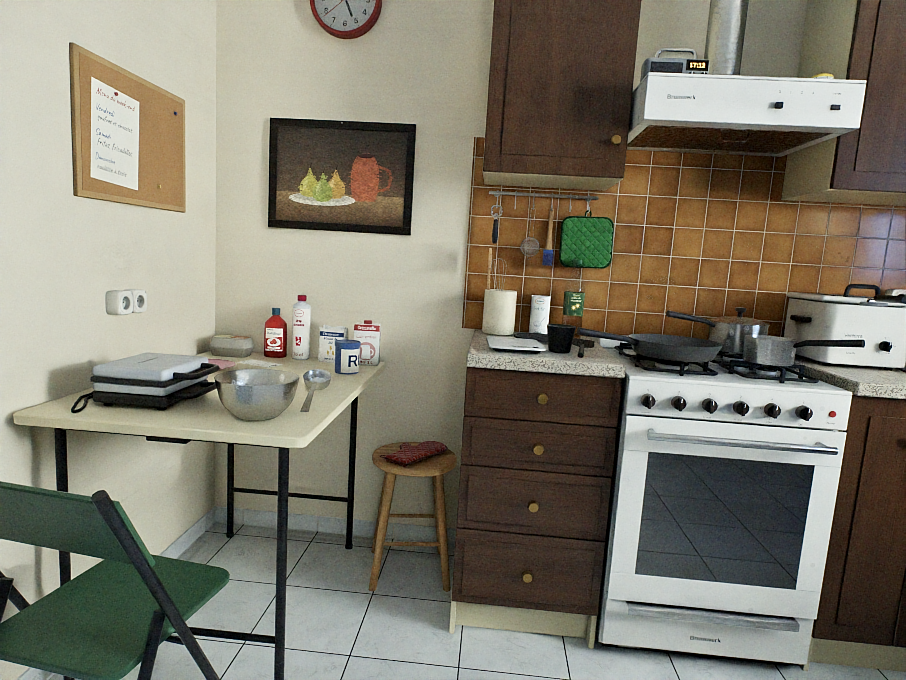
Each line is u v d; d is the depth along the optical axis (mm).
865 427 1636
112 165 1657
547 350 1841
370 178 2231
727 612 1708
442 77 2173
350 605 1960
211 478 2438
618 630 1752
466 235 2245
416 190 2237
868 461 1644
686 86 1676
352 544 2341
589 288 2227
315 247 2298
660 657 1792
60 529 946
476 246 2240
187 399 1576
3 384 1356
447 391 2335
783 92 1657
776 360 1697
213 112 2238
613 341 2171
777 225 2142
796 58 2069
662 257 2190
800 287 2166
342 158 2229
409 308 2301
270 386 1365
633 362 1879
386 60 2180
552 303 2246
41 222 1435
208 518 2419
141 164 1791
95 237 1631
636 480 1675
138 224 1822
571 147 1850
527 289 2246
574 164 1860
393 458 2029
